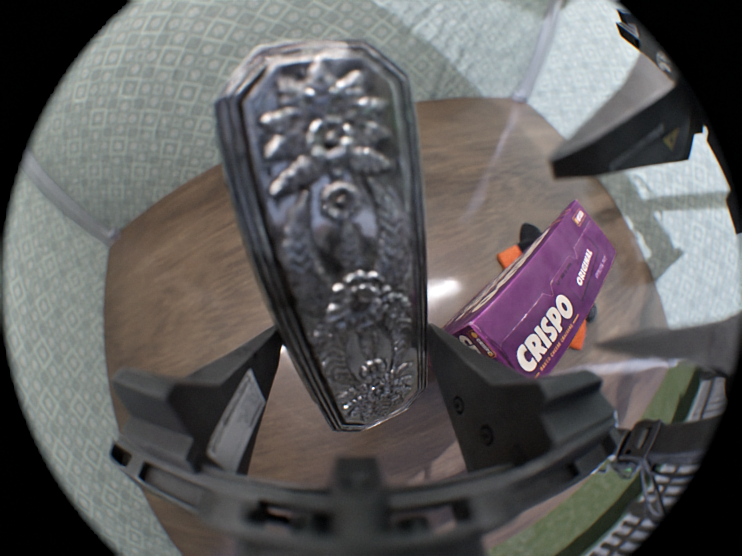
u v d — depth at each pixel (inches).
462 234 15.31
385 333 4.09
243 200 2.35
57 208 7.49
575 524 23.95
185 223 16.40
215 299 14.23
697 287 7.62
